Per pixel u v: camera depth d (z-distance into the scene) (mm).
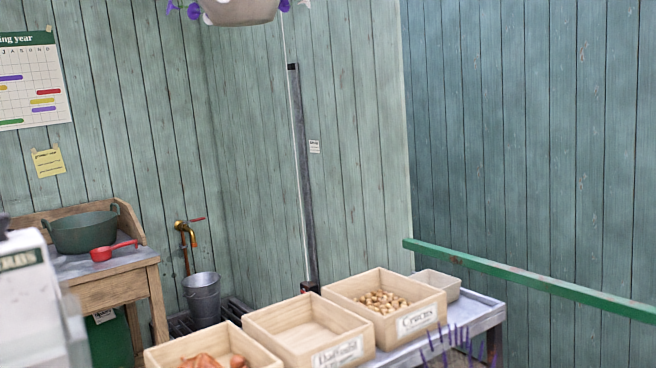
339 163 1980
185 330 2909
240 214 2822
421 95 2701
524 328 2444
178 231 2865
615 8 1854
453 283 1394
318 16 1914
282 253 2504
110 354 2410
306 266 2246
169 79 2741
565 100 2071
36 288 823
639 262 1952
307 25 1983
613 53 1889
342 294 1406
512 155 2320
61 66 2450
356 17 1743
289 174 2307
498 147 2371
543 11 2076
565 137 2100
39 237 840
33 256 815
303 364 1057
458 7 2408
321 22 1906
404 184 1704
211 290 2674
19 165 2401
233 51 2528
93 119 2556
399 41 1612
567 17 2002
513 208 2368
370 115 1779
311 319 1357
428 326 1255
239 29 2436
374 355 1166
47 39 2403
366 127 1809
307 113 2097
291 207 2348
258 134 2477
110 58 2568
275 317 1293
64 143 2495
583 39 1968
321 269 2237
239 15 1398
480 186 2499
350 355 1125
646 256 1927
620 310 1152
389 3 1605
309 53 2007
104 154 2603
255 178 2593
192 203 2891
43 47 2398
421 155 2783
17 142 2386
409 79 2749
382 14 1639
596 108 1977
